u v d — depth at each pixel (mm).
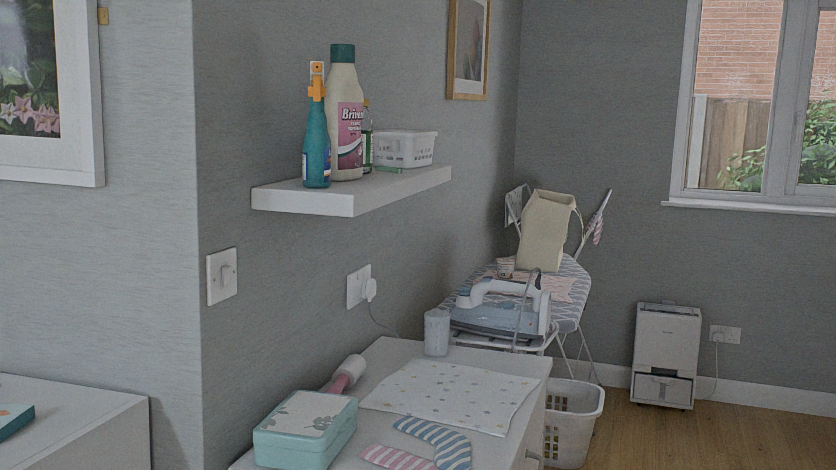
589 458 3185
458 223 2868
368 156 1595
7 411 1126
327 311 1714
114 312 1264
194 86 1148
